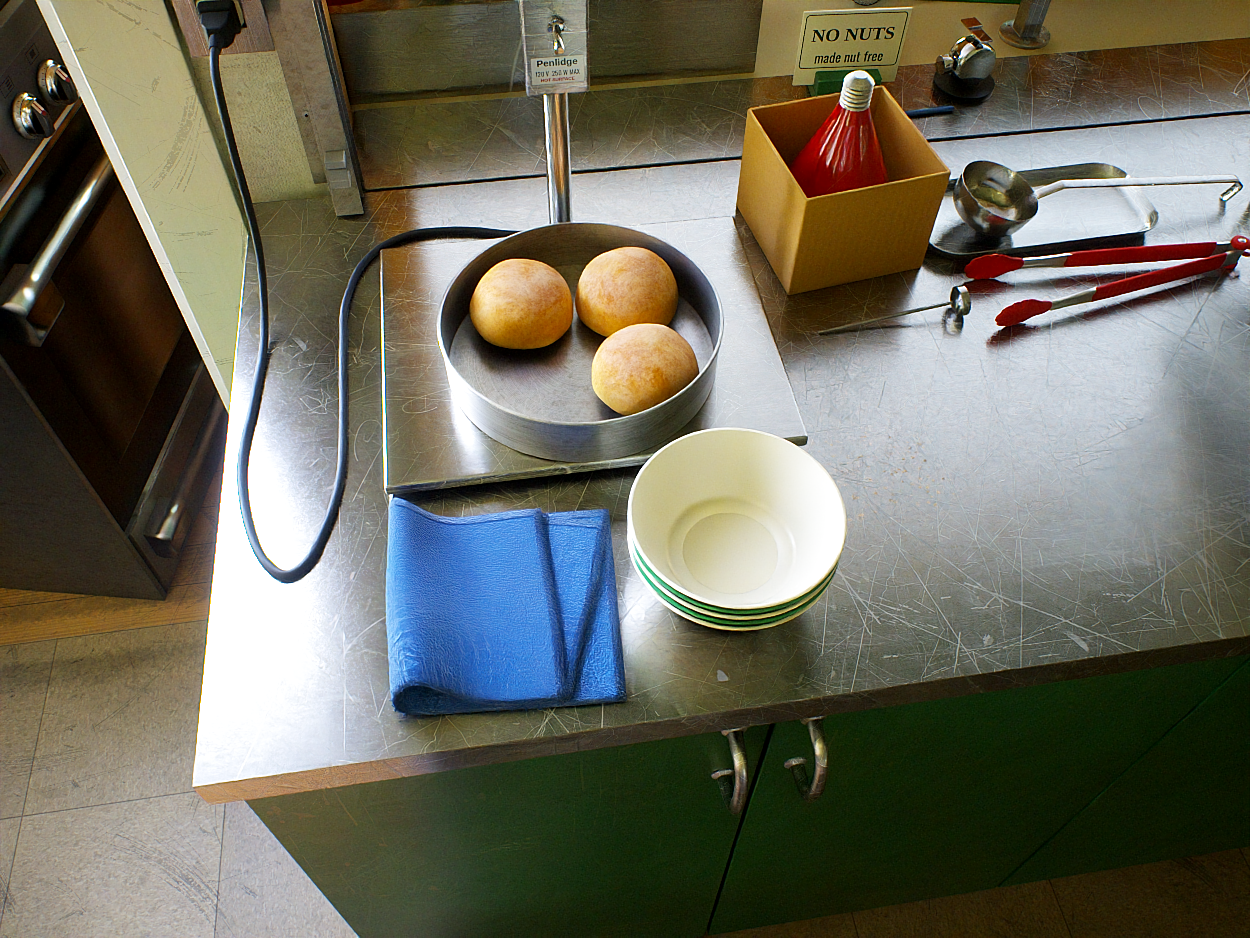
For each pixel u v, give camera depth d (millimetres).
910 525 796
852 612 749
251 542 774
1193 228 1013
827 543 702
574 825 927
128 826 1557
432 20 1064
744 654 728
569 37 759
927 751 914
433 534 759
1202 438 851
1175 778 1110
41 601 1790
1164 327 929
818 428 854
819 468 723
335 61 936
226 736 688
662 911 1230
